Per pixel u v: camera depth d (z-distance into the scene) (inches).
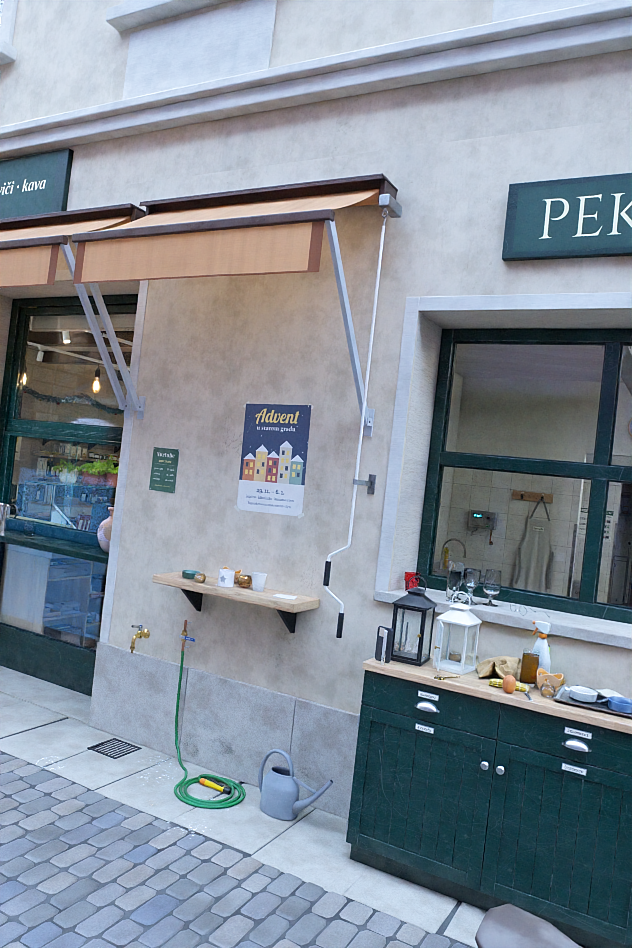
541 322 139.03
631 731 102.65
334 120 152.81
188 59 172.22
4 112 205.71
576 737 106.86
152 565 168.88
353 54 144.78
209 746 156.85
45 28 199.61
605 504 136.95
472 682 117.31
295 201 147.04
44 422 211.03
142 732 165.89
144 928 100.99
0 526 205.35
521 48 130.28
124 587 172.59
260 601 141.65
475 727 114.12
